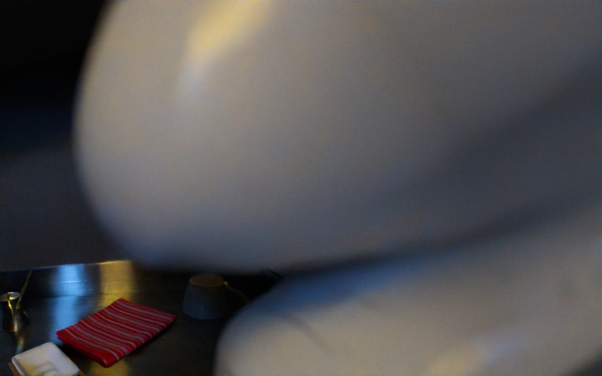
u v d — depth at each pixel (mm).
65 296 827
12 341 633
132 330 577
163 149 67
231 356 158
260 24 52
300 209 70
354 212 69
